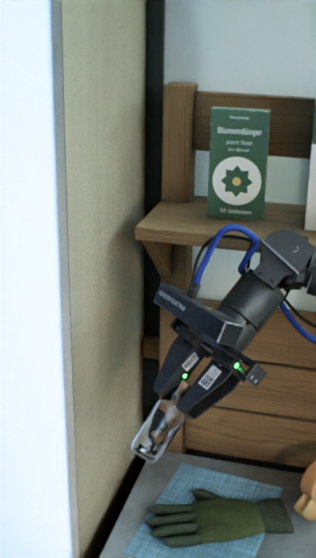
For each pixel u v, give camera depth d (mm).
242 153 1064
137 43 1140
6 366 1044
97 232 1058
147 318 1360
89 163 994
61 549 1145
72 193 946
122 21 1058
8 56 879
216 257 1289
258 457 1335
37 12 851
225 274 1296
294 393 1270
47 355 1020
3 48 877
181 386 884
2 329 1023
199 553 1115
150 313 1354
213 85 1183
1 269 989
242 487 1263
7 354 1036
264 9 1122
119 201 1142
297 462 1318
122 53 1075
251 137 1053
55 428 1062
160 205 1161
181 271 1226
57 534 1136
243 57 1156
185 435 1358
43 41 862
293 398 1274
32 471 1102
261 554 1117
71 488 1095
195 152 1189
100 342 1128
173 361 907
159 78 1195
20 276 985
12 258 978
